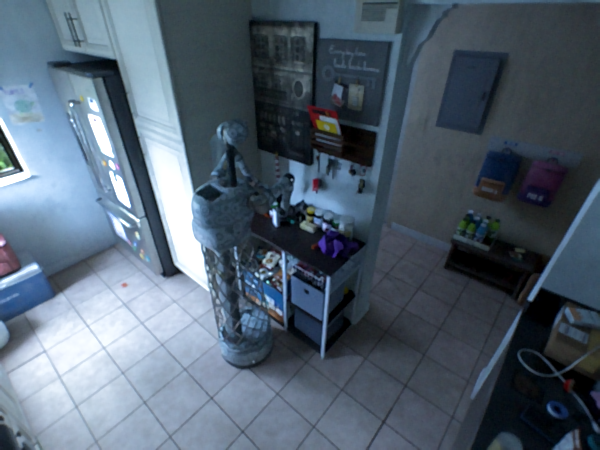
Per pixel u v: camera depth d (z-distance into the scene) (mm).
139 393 2137
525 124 2431
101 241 3351
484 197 2699
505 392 1202
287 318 2436
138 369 2278
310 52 1744
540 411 1134
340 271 2017
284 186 1714
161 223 2741
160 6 1544
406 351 2372
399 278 3001
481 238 2774
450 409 2031
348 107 1753
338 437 1907
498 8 2249
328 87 1787
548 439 1067
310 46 1729
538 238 2708
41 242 2932
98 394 2134
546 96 2282
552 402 1156
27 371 2275
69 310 2728
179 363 2315
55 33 2466
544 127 2364
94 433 1939
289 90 1952
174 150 2046
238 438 1908
